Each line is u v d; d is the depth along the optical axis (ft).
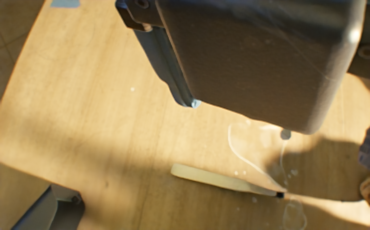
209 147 0.931
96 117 0.933
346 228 0.874
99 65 0.993
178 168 0.890
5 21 4.454
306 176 0.924
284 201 0.892
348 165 0.948
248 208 0.877
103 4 1.081
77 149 0.894
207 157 0.920
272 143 0.952
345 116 1.009
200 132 0.945
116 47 1.022
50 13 1.051
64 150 0.889
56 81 0.962
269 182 0.909
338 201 0.903
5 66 4.183
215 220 0.858
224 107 0.177
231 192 0.890
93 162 0.885
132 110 0.950
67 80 0.966
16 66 0.968
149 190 0.872
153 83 0.987
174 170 0.889
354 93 1.046
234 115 0.973
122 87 0.974
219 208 0.871
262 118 0.166
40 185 0.846
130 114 0.945
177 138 0.932
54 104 0.935
